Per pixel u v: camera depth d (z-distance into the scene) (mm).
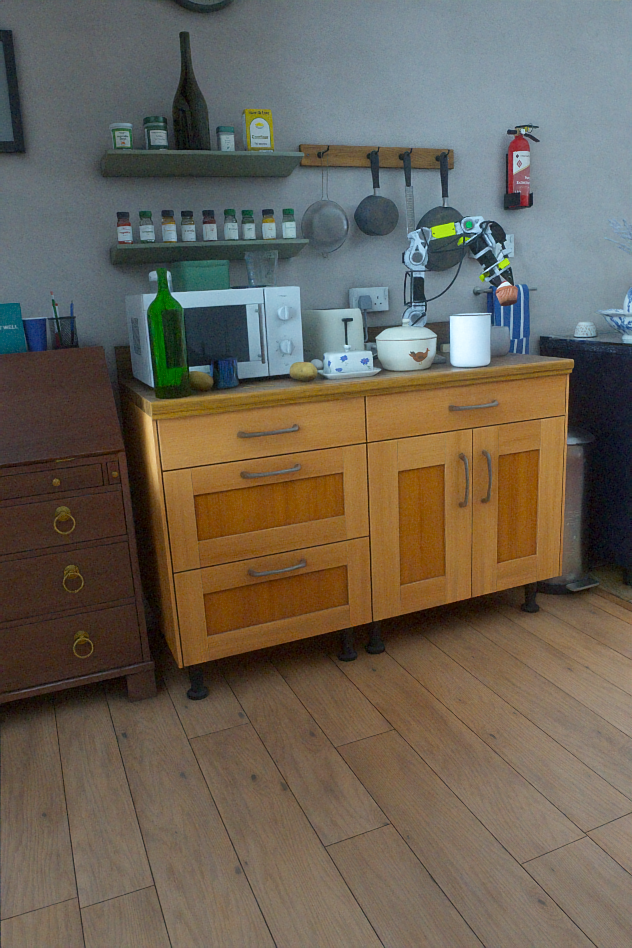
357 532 2154
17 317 2097
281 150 2426
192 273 2111
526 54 2704
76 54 2123
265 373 2124
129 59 2183
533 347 3006
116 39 2156
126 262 2272
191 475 1918
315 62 2405
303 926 1340
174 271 2176
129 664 2109
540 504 2408
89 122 2179
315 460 2050
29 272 2206
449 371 2145
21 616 1952
